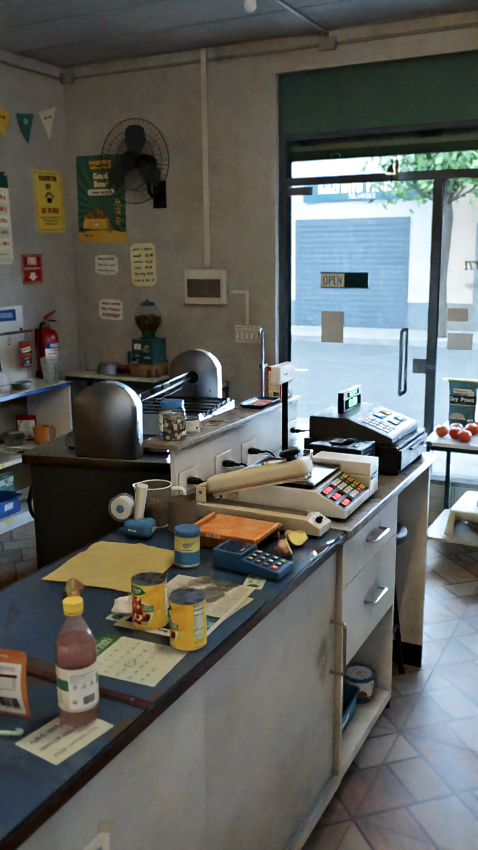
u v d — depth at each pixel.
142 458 3.264
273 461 2.530
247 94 5.050
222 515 2.307
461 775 2.645
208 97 5.174
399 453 2.816
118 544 2.186
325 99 4.876
